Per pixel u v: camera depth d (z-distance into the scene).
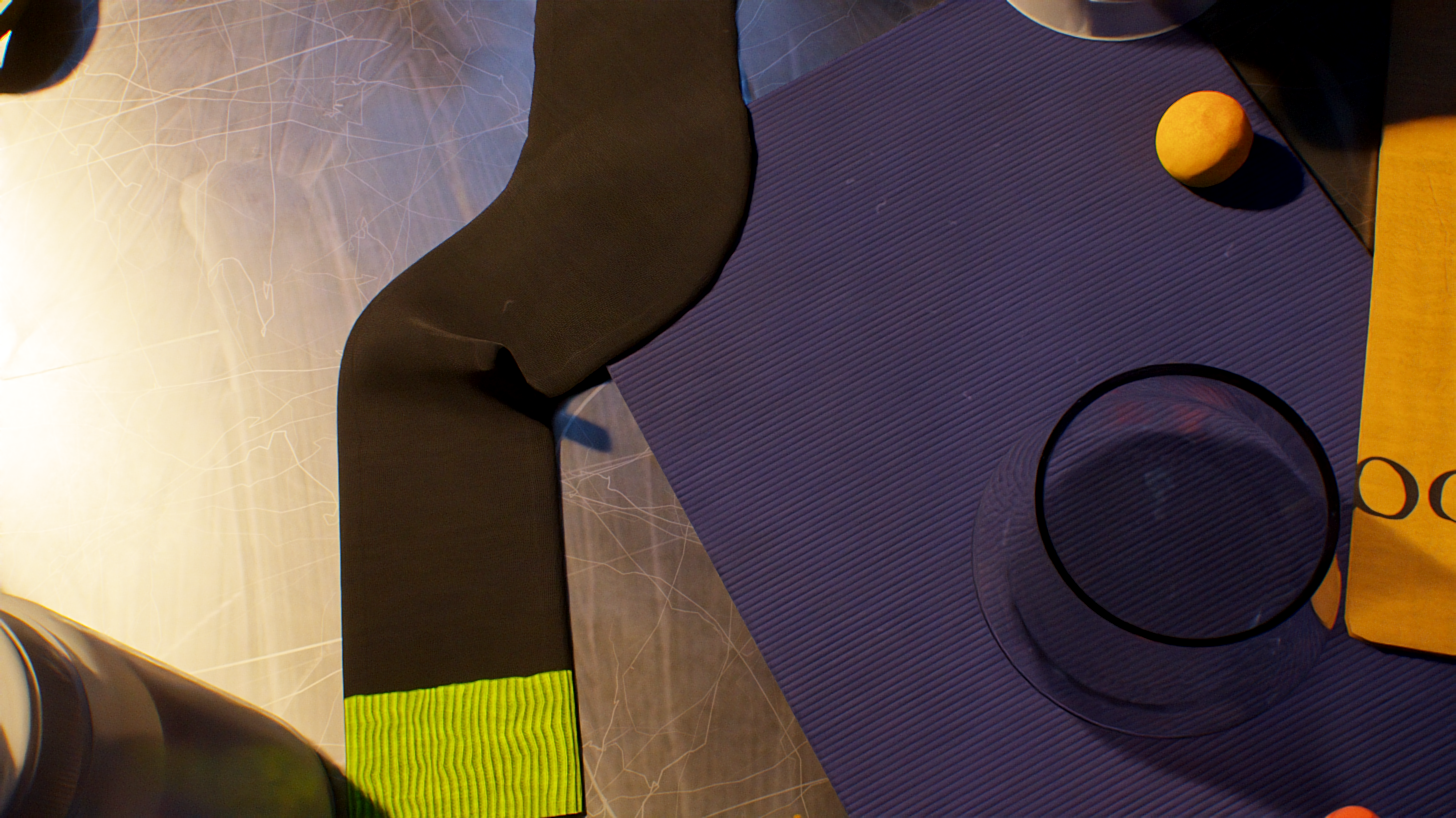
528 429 0.519
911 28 0.550
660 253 0.530
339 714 0.500
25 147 0.569
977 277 0.521
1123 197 0.525
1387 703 0.472
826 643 0.490
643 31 0.561
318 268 0.546
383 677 0.500
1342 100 0.534
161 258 0.552
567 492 0.515
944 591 0.491
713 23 0.560
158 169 0.563
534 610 0.502
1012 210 0.527
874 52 0.548
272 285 0.546
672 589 0.503
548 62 0.561
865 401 0.511
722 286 0.527
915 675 0.485
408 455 0.521
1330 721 0.471
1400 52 0.533
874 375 0.514
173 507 0.525
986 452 0.503
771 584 0.496
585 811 0.485
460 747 0.491
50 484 0.531
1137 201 0.524
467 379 0.513
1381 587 0.477
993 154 0.533
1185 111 0.511
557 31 0.564
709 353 0.521
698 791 0.484
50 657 0.345
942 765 0.476
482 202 0.549
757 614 0.494
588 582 0.506
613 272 0.529
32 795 0.327
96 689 0.353
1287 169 0.523
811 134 0.541
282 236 0.551
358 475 0.520
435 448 0.521
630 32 0.561
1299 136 0.532
